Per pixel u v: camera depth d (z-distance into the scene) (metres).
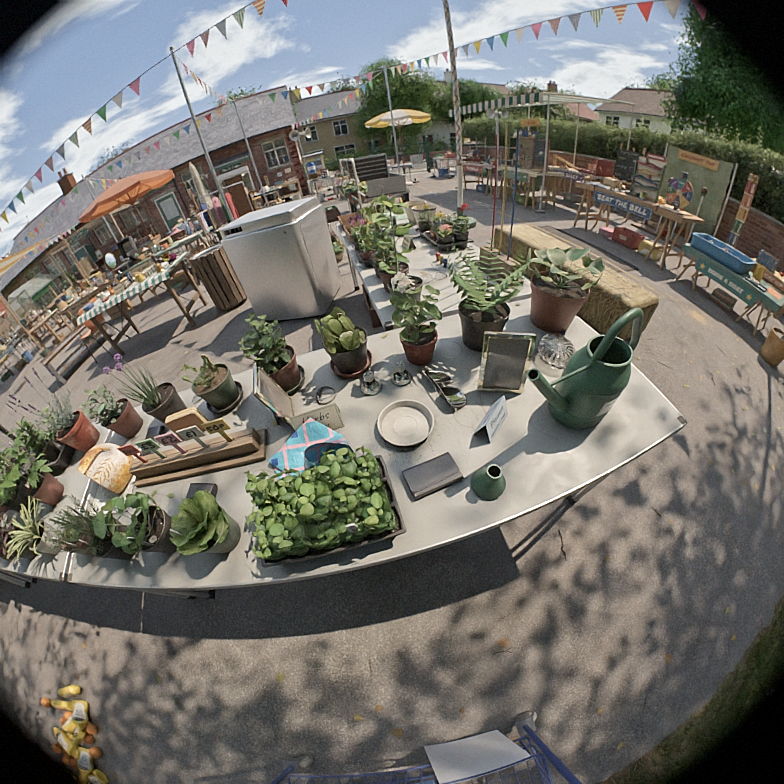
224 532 0.424
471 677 0.653
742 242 2.077
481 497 0.496
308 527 0.428
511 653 0.684
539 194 5.350
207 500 0.462
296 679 0.705
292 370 0.745
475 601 0.848
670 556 0.724
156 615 0.865
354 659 0.756
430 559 0.993
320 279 2.229
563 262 0.699
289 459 0.609
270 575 0.447
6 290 7.090
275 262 1.971
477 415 0.635
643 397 0.570
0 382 4.370
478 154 5.281
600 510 0.966
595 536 0.899
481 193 5.632
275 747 0.493
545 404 0.620
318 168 8.966
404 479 0.555
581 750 0.329
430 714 0.577
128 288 2.276
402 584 0.940
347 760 0.464
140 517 0.474
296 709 0.617
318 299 2.249
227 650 0.781
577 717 0.436
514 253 2.450
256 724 0.560
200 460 0.619
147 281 2.224
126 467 0.613
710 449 0.955
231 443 0.616
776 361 1.055
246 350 0.664
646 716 0.321
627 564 0.777
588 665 0.567
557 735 0.409
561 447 0.536
